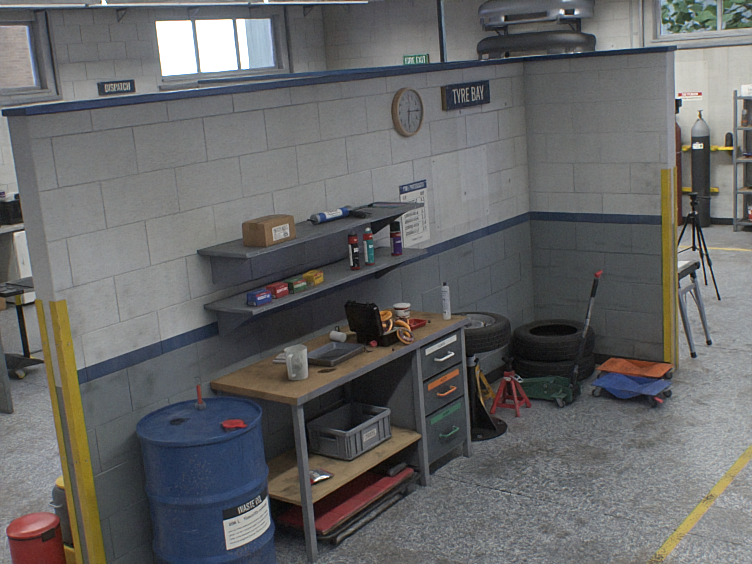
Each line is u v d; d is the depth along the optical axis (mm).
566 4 12612
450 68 6598
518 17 13623
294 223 5016
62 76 11963
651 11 12505
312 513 4889
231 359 5180
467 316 6497
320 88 5586
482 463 5946
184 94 4778
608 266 7349
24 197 4264
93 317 4465
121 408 4629
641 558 4722
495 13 13231
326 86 5626
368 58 15295
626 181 7113
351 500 5288
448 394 5814
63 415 4464
